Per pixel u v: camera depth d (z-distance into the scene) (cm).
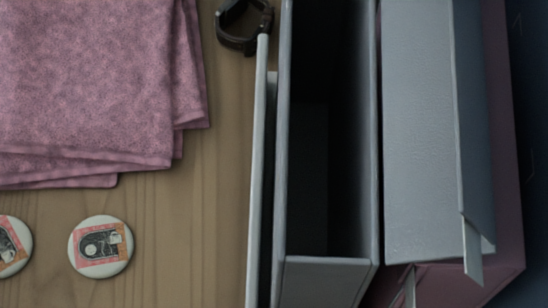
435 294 47.7
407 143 44.1
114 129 76.0
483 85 42.7
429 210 42.2
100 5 80.5
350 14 59.8
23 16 79.0
